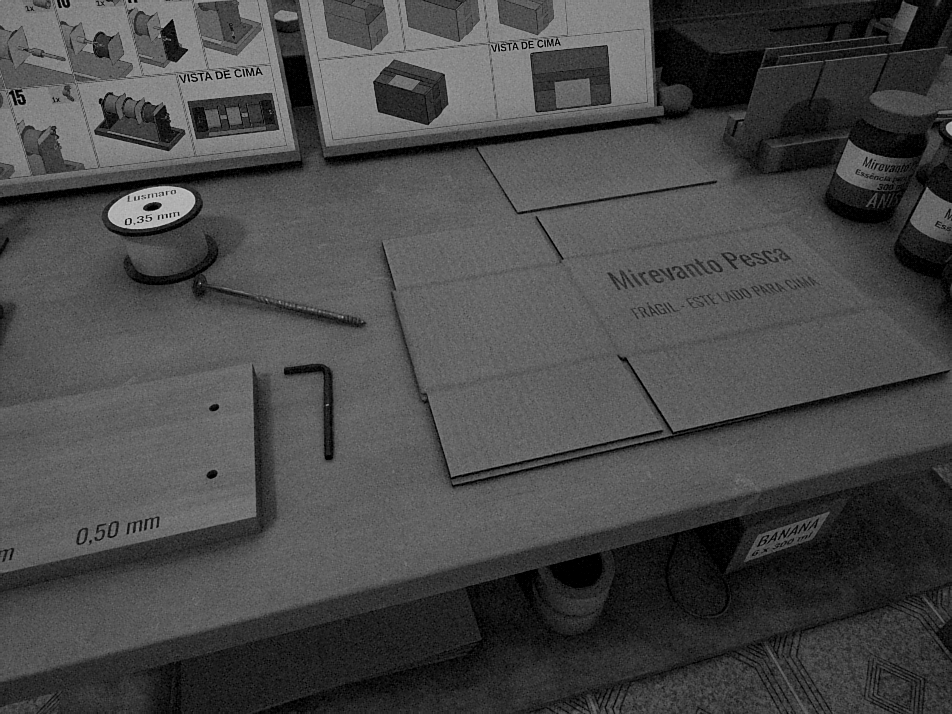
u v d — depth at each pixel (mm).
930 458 471
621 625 956
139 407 466
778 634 950
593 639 942
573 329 542
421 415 483
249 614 374
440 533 412
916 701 1085
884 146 619
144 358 529
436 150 794
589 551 428
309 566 396
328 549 404
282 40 906
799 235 643
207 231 665
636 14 813
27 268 620
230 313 570
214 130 737
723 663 1130
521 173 745
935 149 790
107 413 462
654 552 1041
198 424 454
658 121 851
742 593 991
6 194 693
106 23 690
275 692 865
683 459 453
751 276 594
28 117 694
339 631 923
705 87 859
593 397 486
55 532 393
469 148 798
